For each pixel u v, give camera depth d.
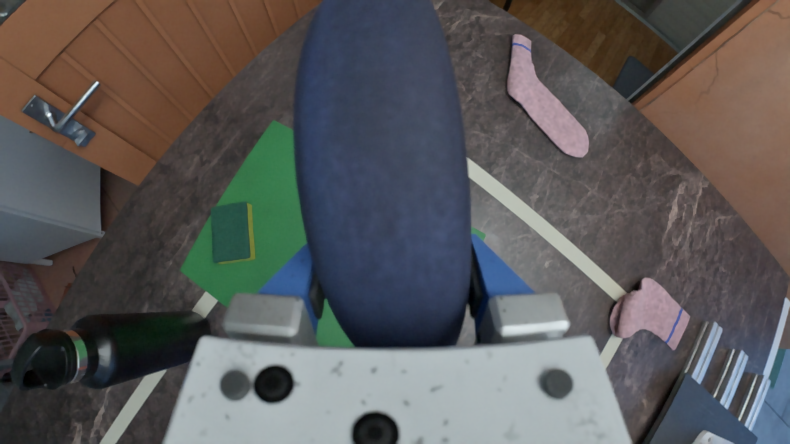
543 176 0.495
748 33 0.328
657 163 0.515
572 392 0.053
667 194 0.503
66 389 0.373
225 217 0.429
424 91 0.071
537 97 0.516
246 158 0.475
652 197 0.499
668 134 0.601
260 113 0.497
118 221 0.446
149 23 0.481
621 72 1.572
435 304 0.082
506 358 0.060
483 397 0.054
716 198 0.509
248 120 0.494
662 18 1.631
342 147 0.071
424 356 0.061
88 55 0.415
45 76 0.366
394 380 0.057
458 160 0.075
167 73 0.602
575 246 0.472
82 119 0.475
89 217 1.038
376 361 0.060
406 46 0.072
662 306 0.447
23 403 0.355
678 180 0.511
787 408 1.166
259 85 0.509
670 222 0.491
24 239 0.851
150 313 0.317
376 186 0.071
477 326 0.094
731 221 0.500
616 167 0.507
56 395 0.368
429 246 0.075
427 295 0.080
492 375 0.057
